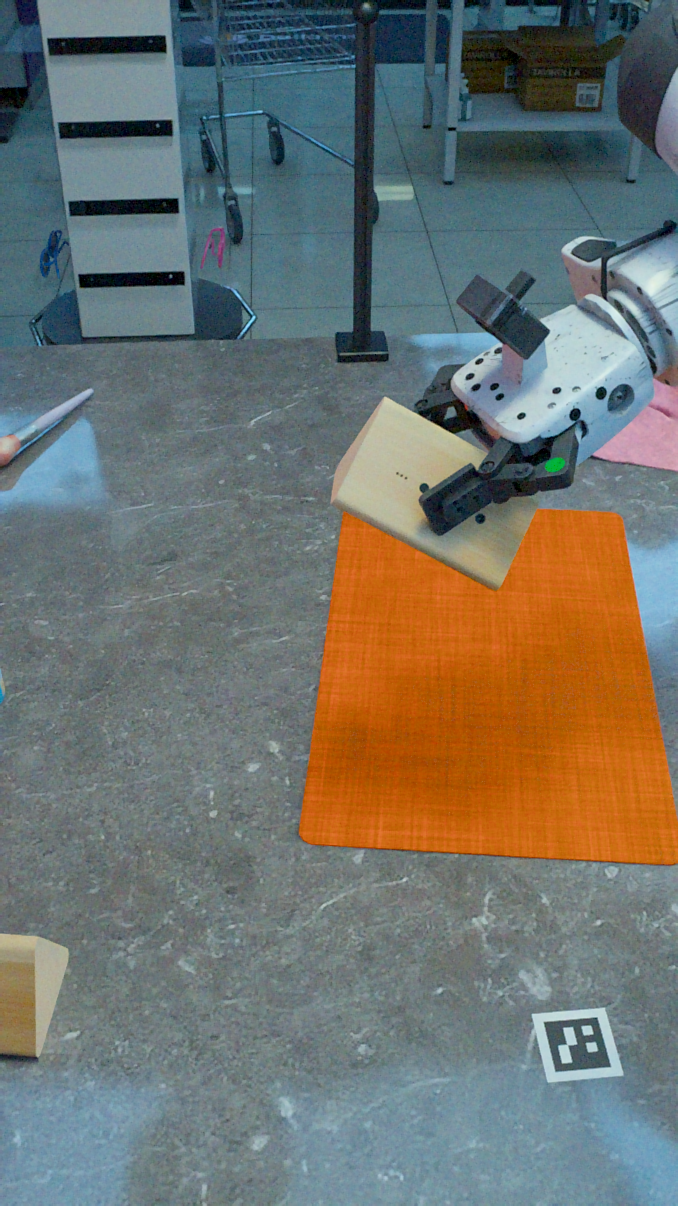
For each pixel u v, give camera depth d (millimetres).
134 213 1775
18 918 790
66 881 815
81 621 1035
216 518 1159
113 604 1054
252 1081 700
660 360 748
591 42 4546
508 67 4611
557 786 885
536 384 736
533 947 775
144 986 751
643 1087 697
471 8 6827
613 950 773
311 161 4660
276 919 792
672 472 1229
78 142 1705
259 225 4124
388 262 3873
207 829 853
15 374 1391
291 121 5074
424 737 924
